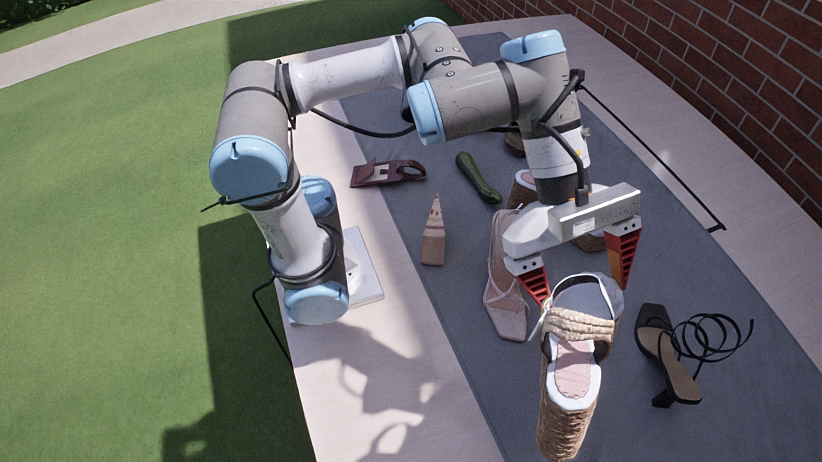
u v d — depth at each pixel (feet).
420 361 2.338
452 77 1.301
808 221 2.999
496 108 1.292
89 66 9.433
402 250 2.811
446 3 10.804
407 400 2.202
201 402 4.384
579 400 1.151
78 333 4.837
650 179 3.248
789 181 3.850
